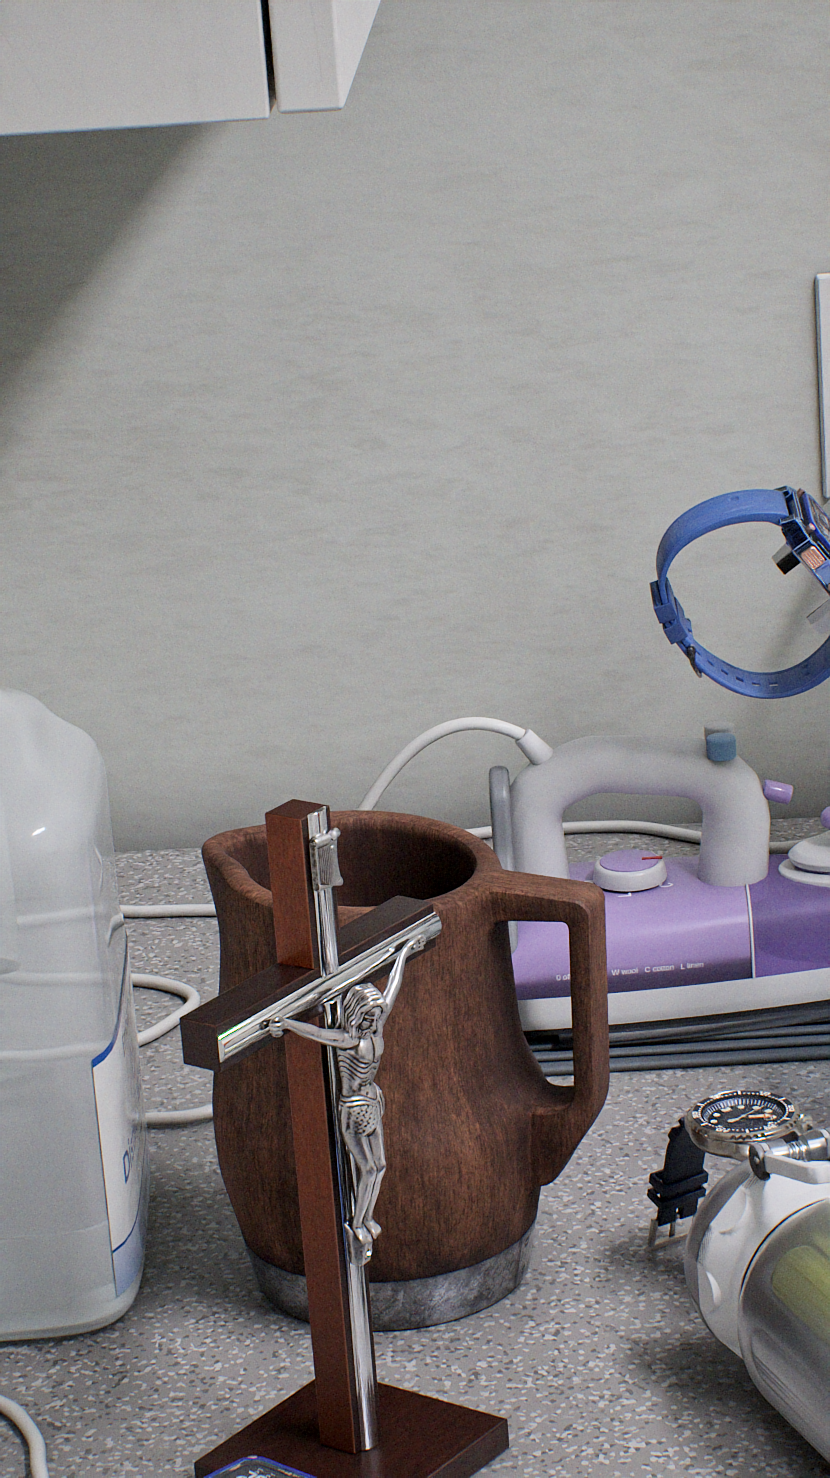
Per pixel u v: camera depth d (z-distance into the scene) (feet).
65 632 6.779
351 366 6.601
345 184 6.500
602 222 6.502
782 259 6.509
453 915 4.983
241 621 6.758
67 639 6.783
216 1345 5.128
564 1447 4.820
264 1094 5.051
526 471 6.648
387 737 6.816
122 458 6.671
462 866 5.173
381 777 5.917
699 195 6.480
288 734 6.823
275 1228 5.103
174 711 6.818
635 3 6.381
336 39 3.525
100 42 3.529
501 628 6.742
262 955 5.008
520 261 6.529
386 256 6.536
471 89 6.438
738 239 6.501
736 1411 4.874
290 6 3.516
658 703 6.774
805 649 6.731
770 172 6.462
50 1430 4.948
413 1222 5.041
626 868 5.919
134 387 6.629
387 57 6.427
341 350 6.593
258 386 6.620
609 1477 4.746
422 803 6.854
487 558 6.702
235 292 6.568
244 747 6.834
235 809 6.873
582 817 6.849
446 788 6.843
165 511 6.699
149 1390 5.028
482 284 6.545
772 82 6.413
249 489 6.680
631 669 6.756
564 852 5.936
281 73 3.536
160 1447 4.889
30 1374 5.089
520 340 6.574
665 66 6.412
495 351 6.582
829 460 6.602
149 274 6.564
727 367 6.574
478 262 6.533
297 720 6.813
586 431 6.620
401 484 6.665
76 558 6.734
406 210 6.509
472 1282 5.127
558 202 6.494
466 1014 5.026
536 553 6.695
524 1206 5.154
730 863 5.899
